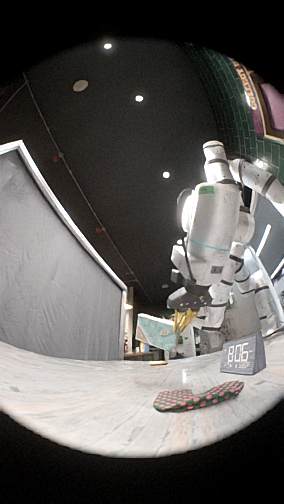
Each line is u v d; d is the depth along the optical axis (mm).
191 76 475
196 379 215
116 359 929
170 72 487
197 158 1434
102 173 1663
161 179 1724
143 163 1563
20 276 456
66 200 1949
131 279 3654
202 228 214
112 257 2978
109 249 2790
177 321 303
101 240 2607
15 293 400
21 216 511
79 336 691
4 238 398
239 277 579
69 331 638
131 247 2736
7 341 254
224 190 175
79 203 2006
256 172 289
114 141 1330
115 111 1010
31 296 485
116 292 1381
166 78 583
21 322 373
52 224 748
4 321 291
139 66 441
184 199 1933
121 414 74
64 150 1345
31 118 806
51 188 1760
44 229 674
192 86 616
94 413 66
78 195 1899
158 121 1112
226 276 486
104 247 2750
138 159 1522
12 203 455
